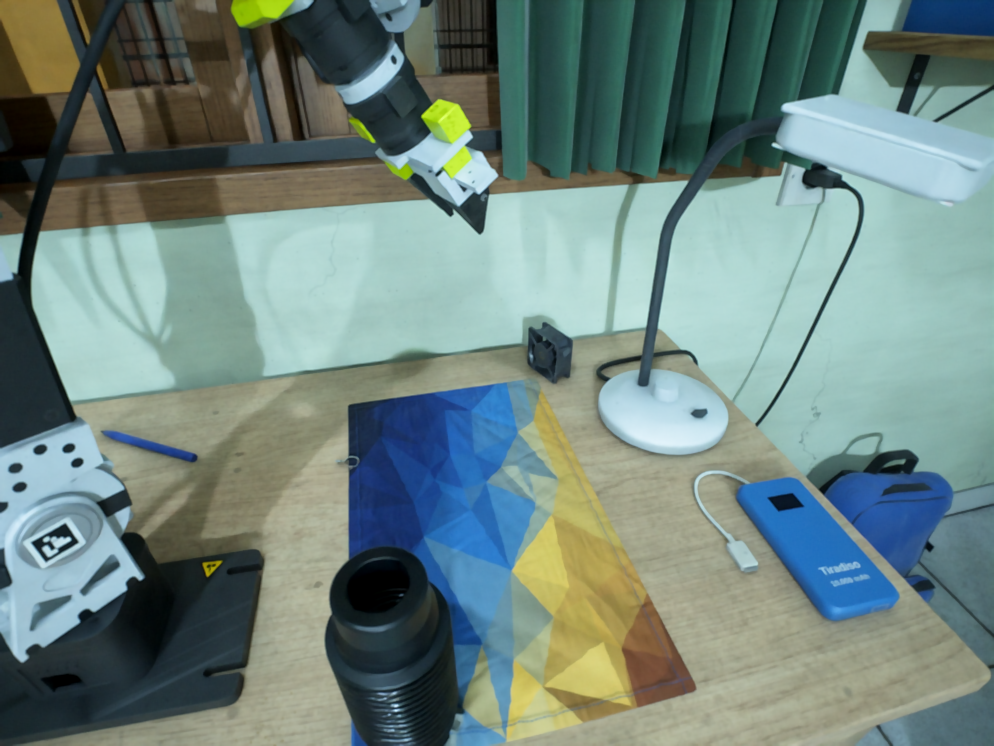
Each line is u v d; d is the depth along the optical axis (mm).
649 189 687
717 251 765
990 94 720
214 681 367
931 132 343
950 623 1171
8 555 287
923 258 866
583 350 744
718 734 347
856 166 346
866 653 390
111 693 360
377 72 381
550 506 511
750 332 870
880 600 409
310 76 636
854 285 864
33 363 268
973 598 1220
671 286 782
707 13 511
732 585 439
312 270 646
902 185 331
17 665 328
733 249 770
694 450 563
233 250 612
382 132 416
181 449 581
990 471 1339
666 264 539
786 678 376
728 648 395
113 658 346
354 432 602
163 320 638
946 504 1001
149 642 376
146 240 584
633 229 715
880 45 618
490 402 646
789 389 973
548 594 434
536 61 538
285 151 575
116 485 330
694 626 410
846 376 990
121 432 606
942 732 990
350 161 602
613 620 414
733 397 949
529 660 389
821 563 437
